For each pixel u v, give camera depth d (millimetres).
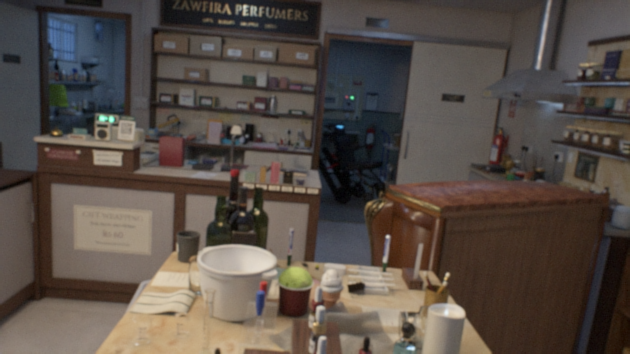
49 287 3137
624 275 2659
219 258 1336
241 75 5206
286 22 5105
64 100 6034
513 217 2157
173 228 3038
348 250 4627
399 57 8855
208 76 5204
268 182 3021
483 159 5386
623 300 2689
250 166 3546
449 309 1027
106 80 8415
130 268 3108
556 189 2556
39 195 2985
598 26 3651
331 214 5917
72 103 6723
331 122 9075
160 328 1163
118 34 8709
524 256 2261
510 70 5121
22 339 2655
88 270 3107
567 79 3987
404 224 2139
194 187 2990
